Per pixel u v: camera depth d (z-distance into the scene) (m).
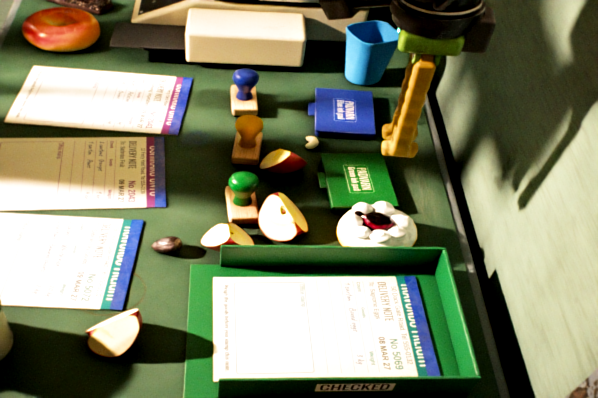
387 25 1.076
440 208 0.941
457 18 0.578
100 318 0.775
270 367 0.744
